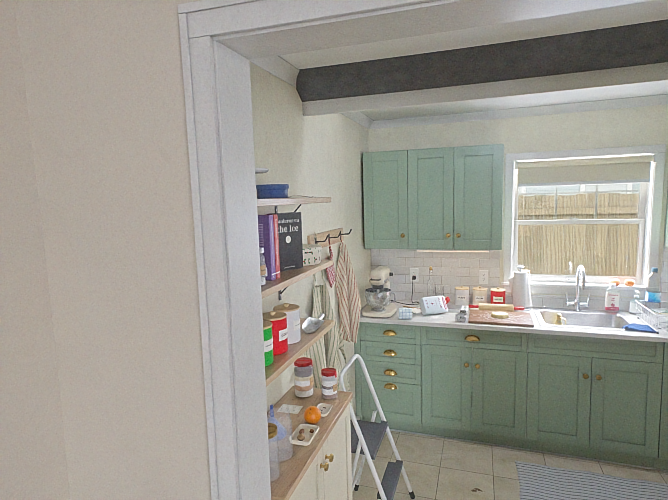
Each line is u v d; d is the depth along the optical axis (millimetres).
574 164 3249
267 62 1926
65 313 987
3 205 899
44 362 986
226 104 826
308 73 2175
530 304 3413
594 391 2909
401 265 3796
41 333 978
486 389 3131
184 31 789
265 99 1961
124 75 860
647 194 3221
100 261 938
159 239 884
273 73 2016
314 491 1757
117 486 1003
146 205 883
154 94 844
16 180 923
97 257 939
